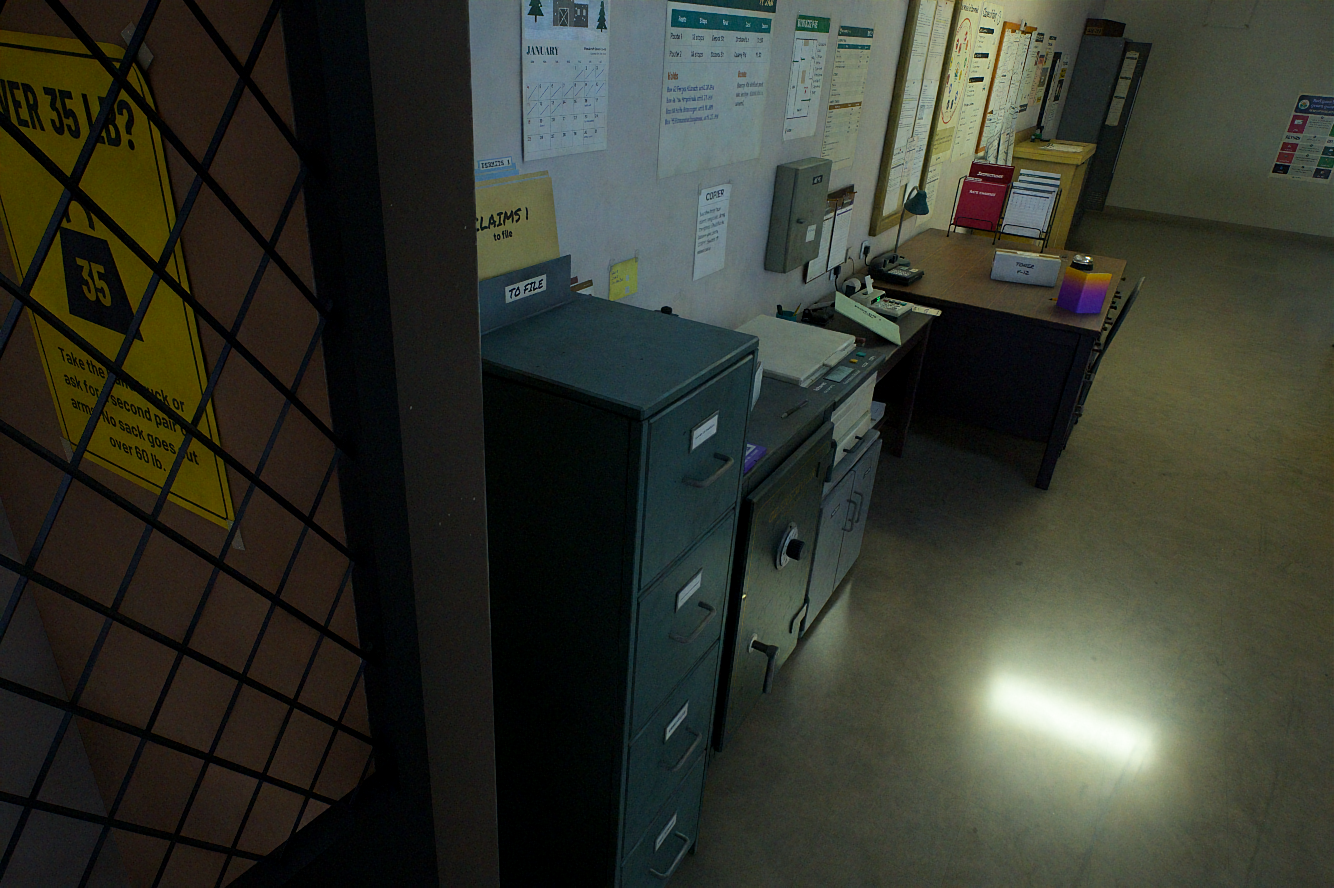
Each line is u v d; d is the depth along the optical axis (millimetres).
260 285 661
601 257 2192
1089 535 3528
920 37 3992
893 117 3950
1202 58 9682
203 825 1169
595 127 2006
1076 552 3402
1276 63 9369
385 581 634
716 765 2302
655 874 1759
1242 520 3730
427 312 649
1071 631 2936
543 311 1502
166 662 1028
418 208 612
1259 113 9599
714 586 1619
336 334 550
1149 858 2124
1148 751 2451
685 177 2456
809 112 3116
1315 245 9678
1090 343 3542
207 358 737
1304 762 2452
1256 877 2094
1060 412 3704
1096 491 3887
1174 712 2605
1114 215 10618
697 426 1326
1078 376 3613
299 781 956
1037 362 3693
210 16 580
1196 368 5534
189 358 747
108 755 1271
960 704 2576
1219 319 6627
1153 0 9719
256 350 695
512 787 1667
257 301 670
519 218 1445
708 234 2678
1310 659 2882
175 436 811
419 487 698
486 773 926
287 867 655
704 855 2050
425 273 636
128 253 735
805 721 2470
